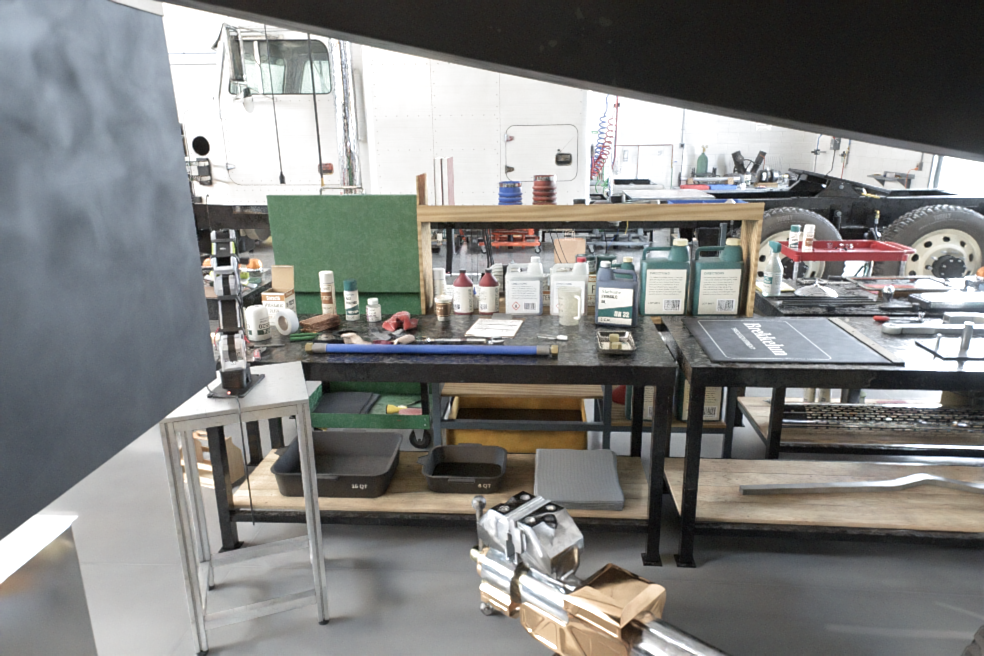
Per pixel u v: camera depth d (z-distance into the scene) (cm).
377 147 581.1
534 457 335.6
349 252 347.5
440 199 324.1
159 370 123.9
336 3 43.3
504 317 319.3
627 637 194.2
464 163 579.6
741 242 340.4
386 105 570.5
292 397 228.5
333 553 295.3
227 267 236.9
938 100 42.3
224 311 238.5
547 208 318.8
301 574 281.9
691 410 264.0
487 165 578.7
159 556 296.2
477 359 265.7
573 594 204.3
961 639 244.8
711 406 346.6
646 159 1334.6
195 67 1346.5
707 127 1309.6
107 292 109.3
